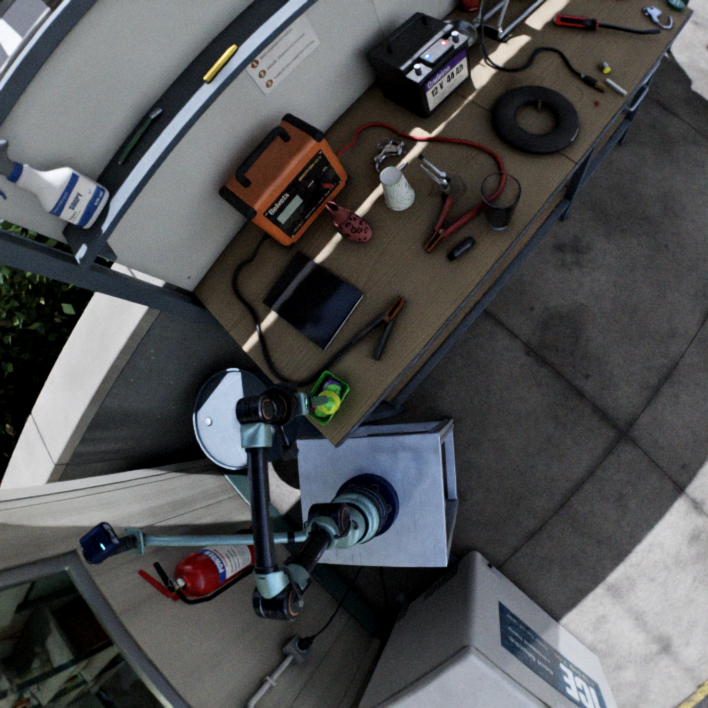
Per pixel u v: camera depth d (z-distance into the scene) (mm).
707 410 1383
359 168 1029
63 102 512
